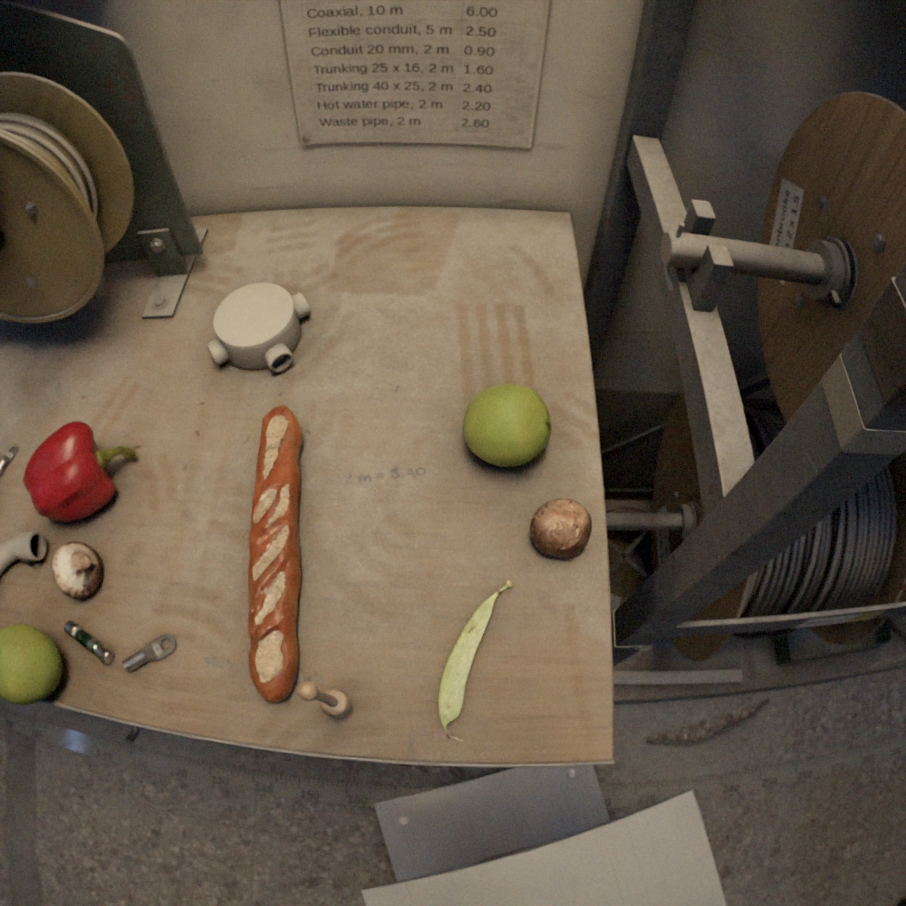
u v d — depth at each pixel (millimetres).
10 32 338
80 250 446
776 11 413
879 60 424
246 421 544
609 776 1121
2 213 397
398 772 1135
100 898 939
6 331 612
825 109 374
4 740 1104
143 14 442
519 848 1040
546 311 603
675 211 461
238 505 504
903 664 1093
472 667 440
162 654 437
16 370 581
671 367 940
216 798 1092
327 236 660
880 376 181
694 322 402
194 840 1040
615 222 620
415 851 1039
